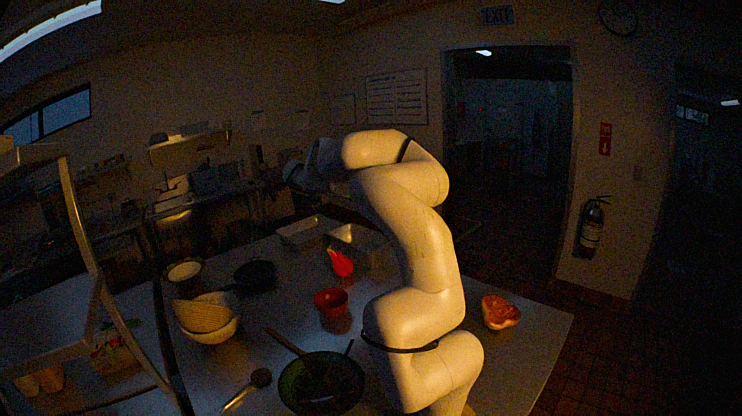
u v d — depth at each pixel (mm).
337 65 3444
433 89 2574
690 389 655
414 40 2520
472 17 1942
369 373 686
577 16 1370
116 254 2211
